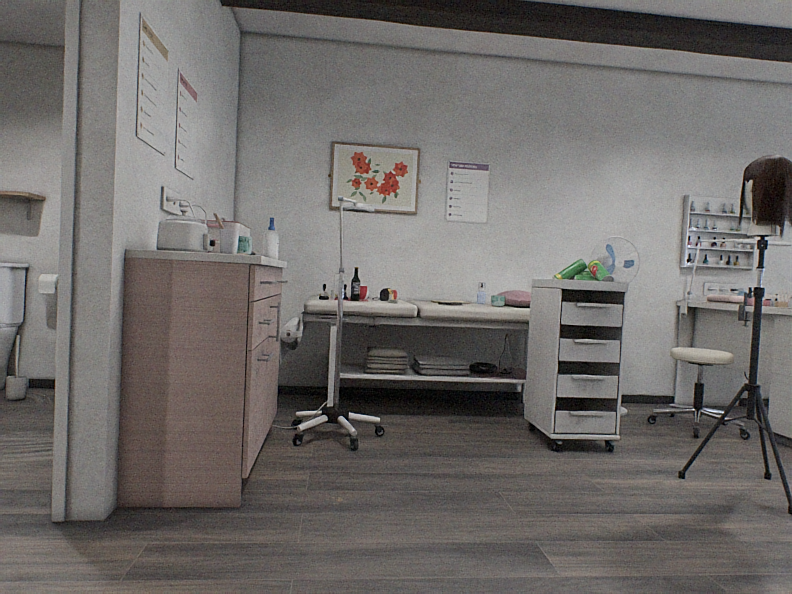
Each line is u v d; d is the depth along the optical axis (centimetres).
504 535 176.0
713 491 224.4
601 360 269.1
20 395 317.0
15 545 155.2
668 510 202.6
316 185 362.9
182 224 186.6
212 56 283.7
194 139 255.1
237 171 357.2
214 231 234.2
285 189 360.9
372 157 363.9
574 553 166.4
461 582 147.3
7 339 329.9
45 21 308.2
